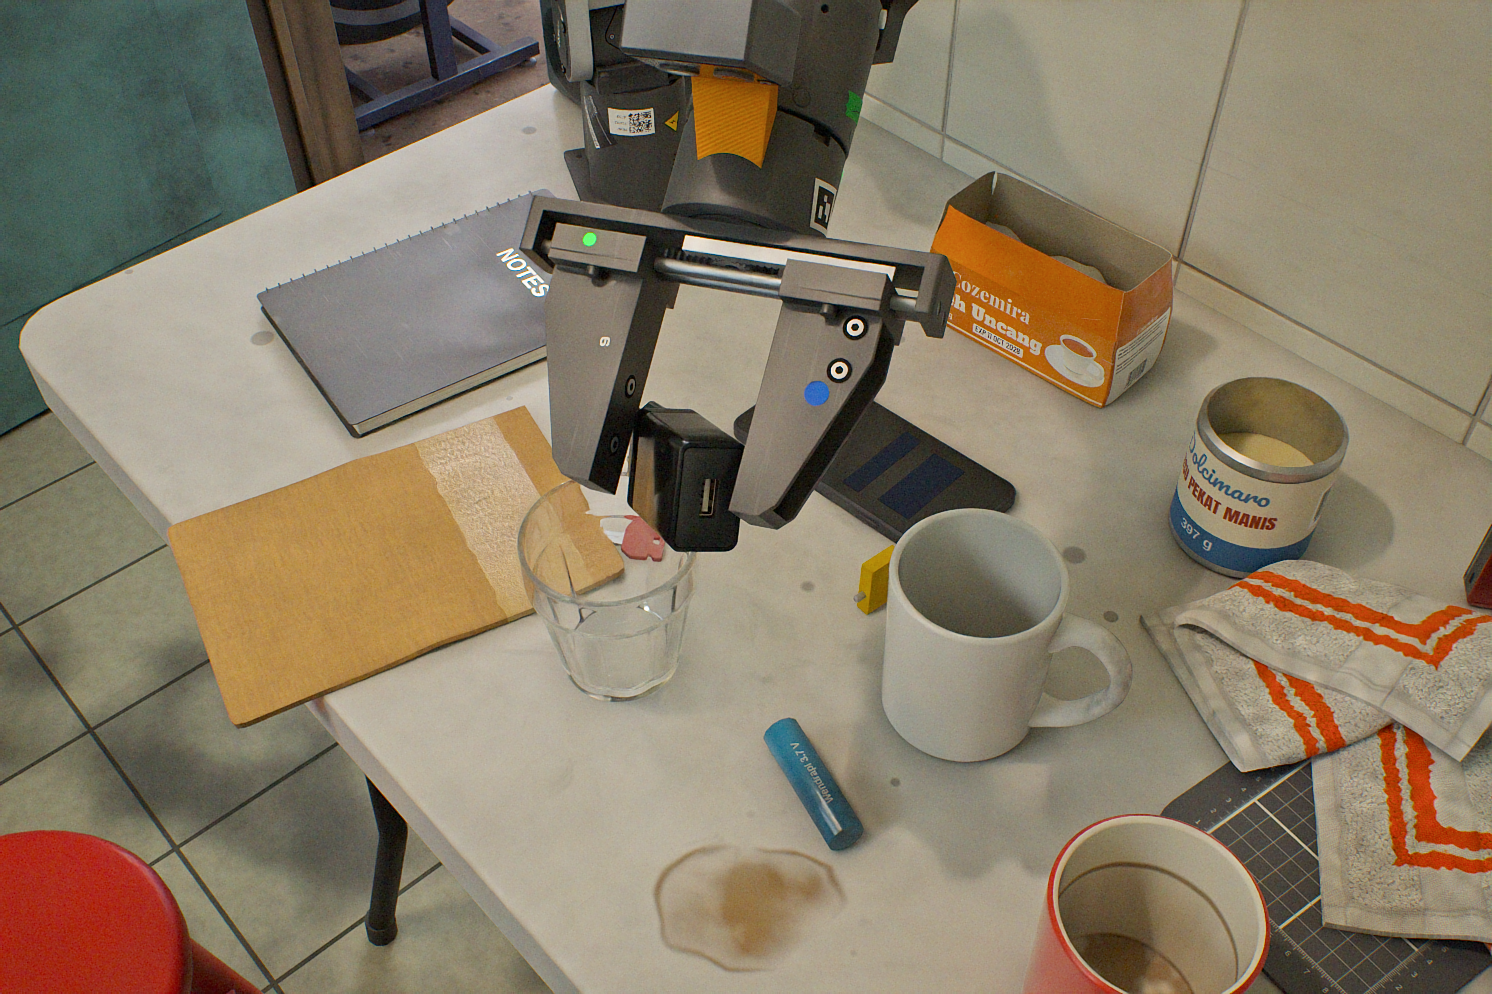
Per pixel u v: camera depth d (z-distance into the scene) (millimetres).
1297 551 750
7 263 1789
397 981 1385
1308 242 841
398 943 1413
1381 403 855
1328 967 606
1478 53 713
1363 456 824
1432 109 745
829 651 727
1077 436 836
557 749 687
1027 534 657
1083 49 894
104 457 851
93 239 1863
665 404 856
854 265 469
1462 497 801
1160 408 853
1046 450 828
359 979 1387
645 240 483
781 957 613
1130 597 751
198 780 1544
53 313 918
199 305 923
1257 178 845
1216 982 566
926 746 676
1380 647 678
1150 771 677
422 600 742
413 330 886
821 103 477
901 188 1012
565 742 689
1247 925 533
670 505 467
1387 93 759
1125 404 855
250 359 886
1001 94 963
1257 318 896
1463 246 770
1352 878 629
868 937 619
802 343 467
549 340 493
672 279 503
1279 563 737
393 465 814
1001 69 952
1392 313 823
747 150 468
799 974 608
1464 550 773
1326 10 762
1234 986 503
